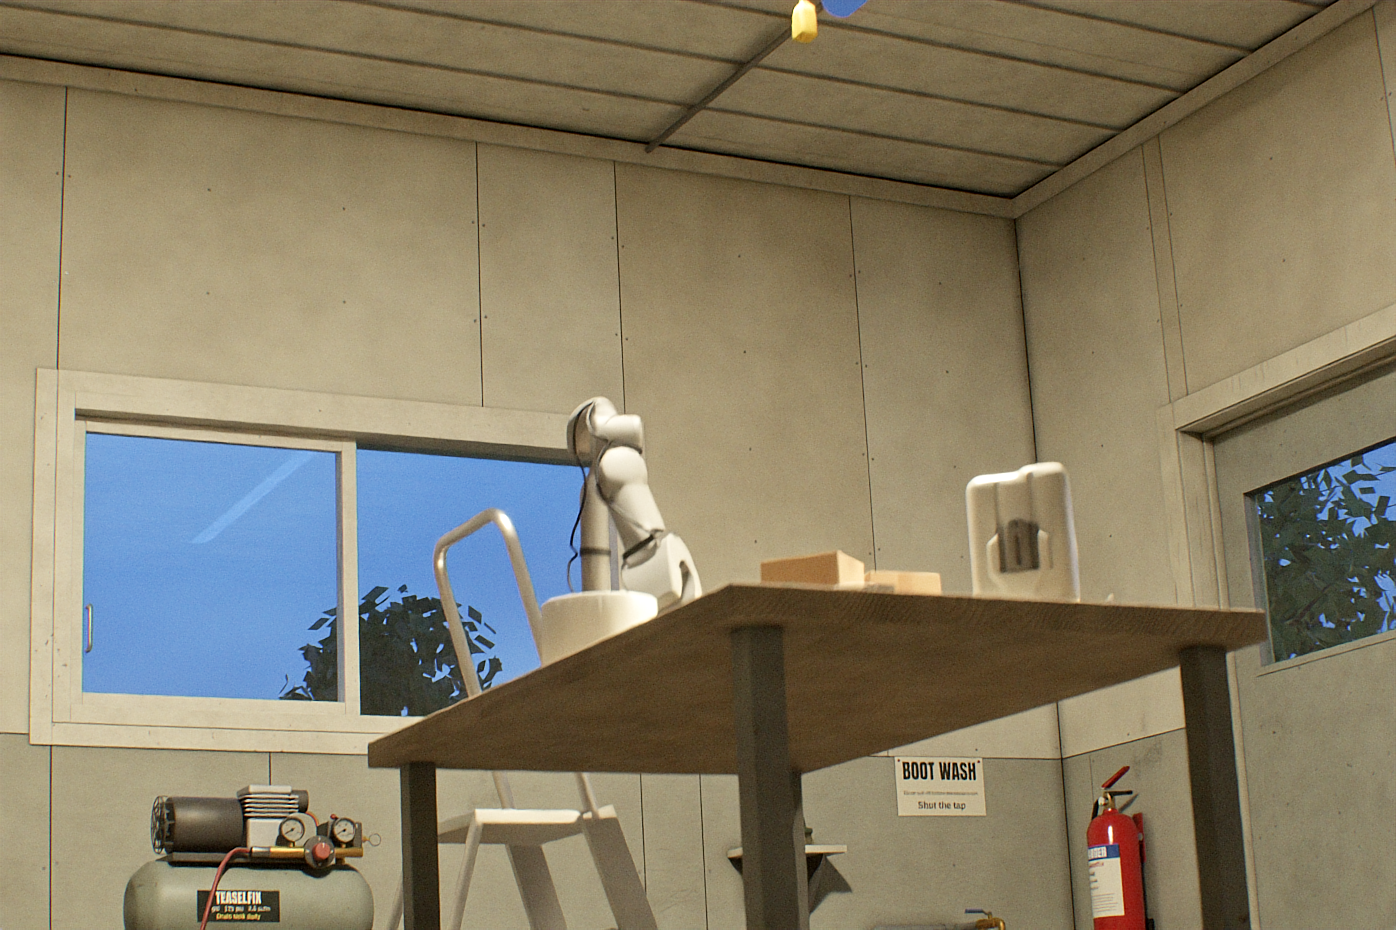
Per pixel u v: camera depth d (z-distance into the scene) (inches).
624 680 114.73
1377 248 235.10
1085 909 270.43
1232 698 255.27
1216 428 260.96
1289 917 245.36
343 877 220.41
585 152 267.73
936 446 280.22
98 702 228.88
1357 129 238.89
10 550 226.88
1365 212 237.04
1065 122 271.07
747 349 271.57
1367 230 236.60
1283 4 242.34
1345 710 240.46
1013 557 112.96
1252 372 250.57
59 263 236.52
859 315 279.95
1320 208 243.30
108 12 231.94
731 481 266.12
